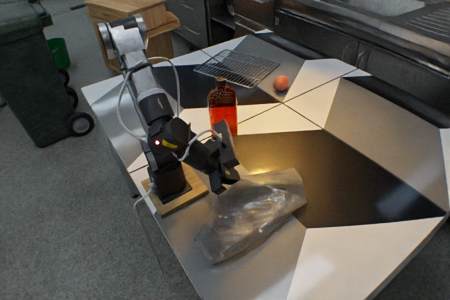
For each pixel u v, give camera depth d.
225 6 2.569
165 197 0.759
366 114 1.016
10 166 1.999
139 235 1.547
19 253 1.483
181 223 0.722
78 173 1.915
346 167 0.835
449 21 1.256
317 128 0.972
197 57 1.428
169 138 0.539
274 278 0.611
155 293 1.318
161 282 1.355
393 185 0.777
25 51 1.678
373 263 0.620
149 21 2.298
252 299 0.581
